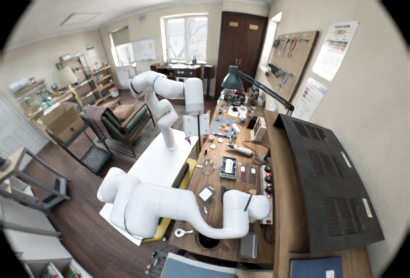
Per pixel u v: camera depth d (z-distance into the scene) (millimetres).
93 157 1375
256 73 2209
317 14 341
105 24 1926
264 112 490
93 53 2258
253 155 882
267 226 521
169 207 240
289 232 172
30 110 1010
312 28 418
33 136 1250
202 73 2769
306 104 552
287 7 682
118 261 693
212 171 769
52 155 1429
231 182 723
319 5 301
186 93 424
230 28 1713
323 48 366
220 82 2643
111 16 1583
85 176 1298
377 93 147
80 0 583
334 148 261
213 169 780
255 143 967
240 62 2178
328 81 367
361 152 202
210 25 1874
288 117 357
